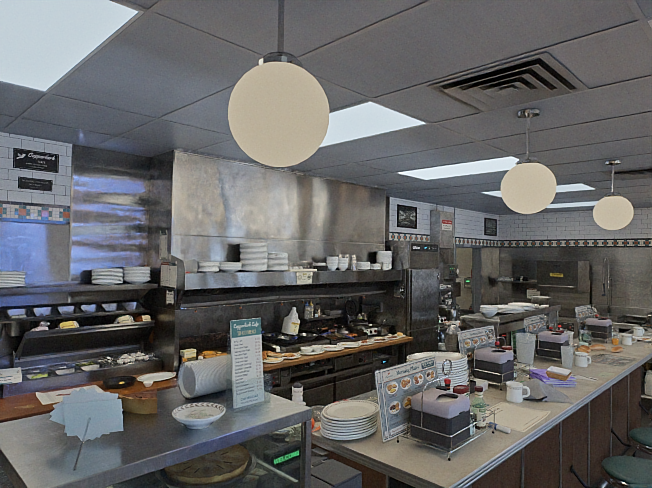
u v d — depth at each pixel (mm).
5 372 3124
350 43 1898
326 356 4556
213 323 4650
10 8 1669
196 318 4516
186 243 3962
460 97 2445
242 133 1298
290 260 4794
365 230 5648
